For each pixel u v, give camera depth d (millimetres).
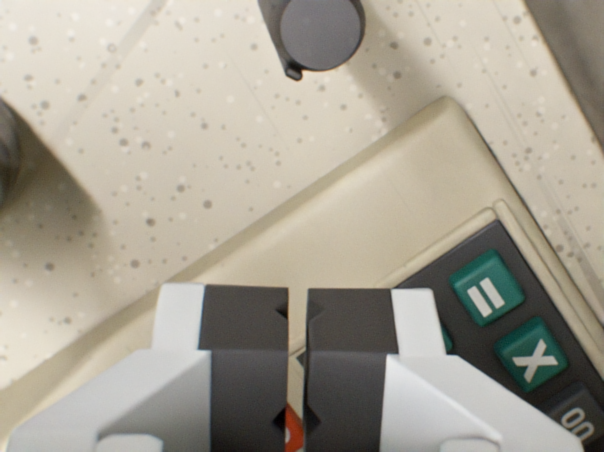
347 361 142
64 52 355
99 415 126
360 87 371
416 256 363
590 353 379
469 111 378
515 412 132
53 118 360
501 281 362
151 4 355
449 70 374
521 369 371
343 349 142
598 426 380
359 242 360
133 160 367
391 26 367
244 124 369
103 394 130
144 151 366
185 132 367
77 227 370
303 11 227
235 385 143
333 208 356
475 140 363
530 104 380
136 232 373
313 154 375
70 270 373
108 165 366
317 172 376
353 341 144
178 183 371
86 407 127
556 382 381
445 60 373
